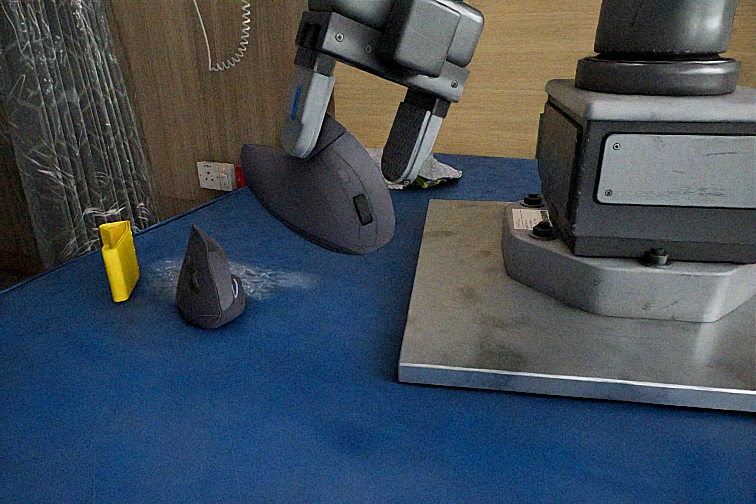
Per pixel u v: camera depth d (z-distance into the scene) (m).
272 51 1.424
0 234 2.262
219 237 0.682
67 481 0.304
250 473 0.308
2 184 2.124
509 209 0.562
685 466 0.316
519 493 0.296
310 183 0.325
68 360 0.418
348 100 1.258
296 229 0.343
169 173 1.741
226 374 0.397
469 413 0.358
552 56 1.049
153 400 0.369
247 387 0.383
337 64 1.235
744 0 0.900
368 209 0.330
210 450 0.325
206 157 1.653
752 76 0.934
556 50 1.042
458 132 1.181
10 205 2.156
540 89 1.080
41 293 0.535
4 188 2.129
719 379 0.359
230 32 1.453
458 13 0.274
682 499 0.294
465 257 0.557
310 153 0.322
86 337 0.451
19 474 0.310
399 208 0.771
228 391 0.378
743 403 0.350
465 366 0.376
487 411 0.360
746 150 0.381
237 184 1.645
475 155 1.101
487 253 0.566
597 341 0.404
